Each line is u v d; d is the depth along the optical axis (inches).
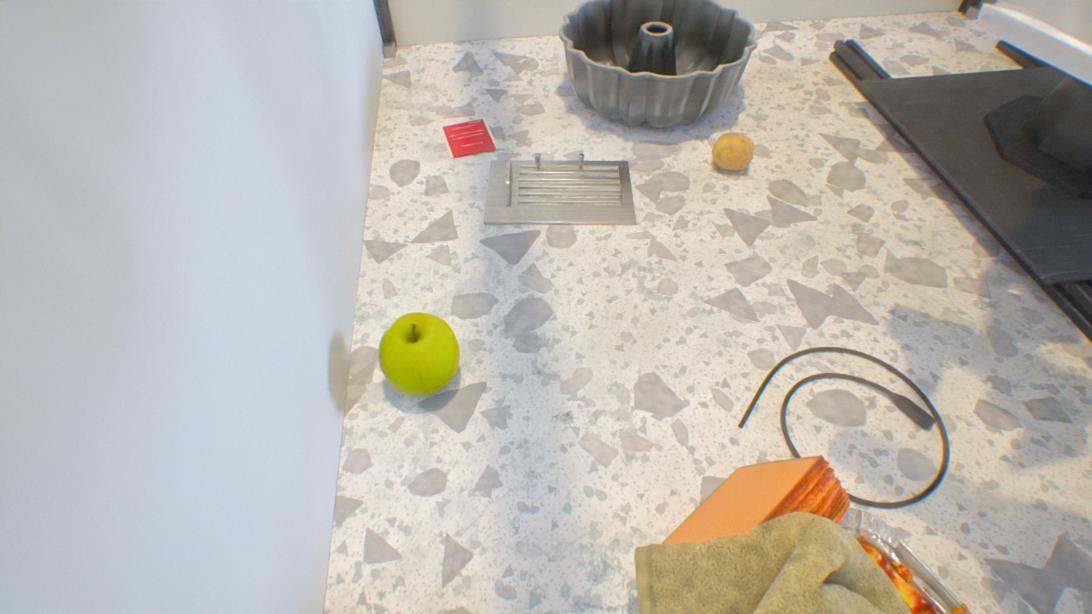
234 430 11.60
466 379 20.26
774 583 11.84
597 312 22.16
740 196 26.57
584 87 29.40
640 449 18.51
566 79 33.47
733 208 26.02
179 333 9.98
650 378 20.23
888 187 26.97
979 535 16.67
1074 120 24.36
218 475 10.79
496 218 25.42
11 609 6.24
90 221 8.04
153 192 9.62
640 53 29.65
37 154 7.22
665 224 25.35
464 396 19.82
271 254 14.47
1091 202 24.04
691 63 33.52
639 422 19.13
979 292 22.71
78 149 7.95
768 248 24.36
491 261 23.95
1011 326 21.61
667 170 27.84
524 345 21.19
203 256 11.06
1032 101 28.51
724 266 23.69
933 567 16.11
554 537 16.75
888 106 28.92
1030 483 17.67
